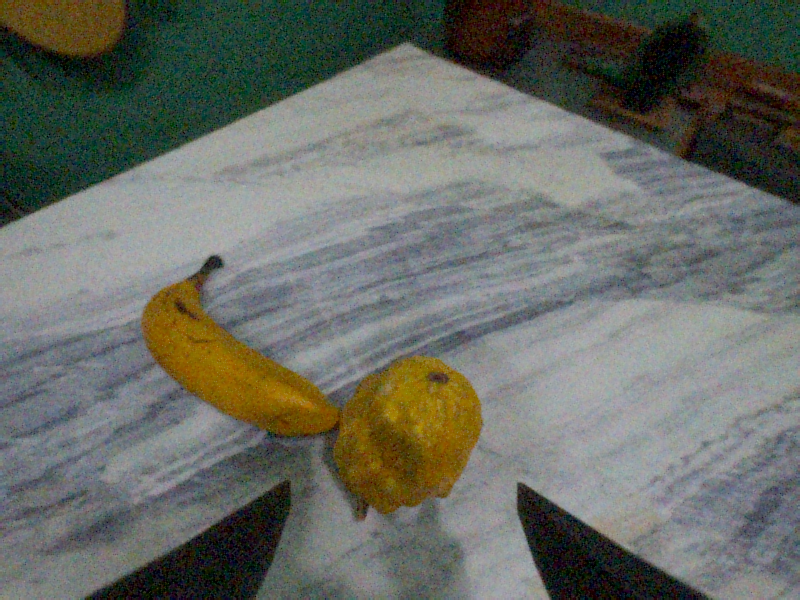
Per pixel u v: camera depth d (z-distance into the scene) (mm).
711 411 201
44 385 186
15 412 178
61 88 688
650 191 313
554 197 301
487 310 230
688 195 313
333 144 324
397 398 130
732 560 161
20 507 156
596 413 196
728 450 189
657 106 777
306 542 155
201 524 156
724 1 796
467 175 311
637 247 272
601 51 930
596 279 251
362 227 266
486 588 150
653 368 214
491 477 174
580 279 250
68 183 783
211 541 74
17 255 232
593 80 867
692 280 256
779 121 694
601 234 278
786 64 800
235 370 160
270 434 179
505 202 293
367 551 154
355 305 226
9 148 678
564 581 80
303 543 154
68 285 221
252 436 178
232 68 926
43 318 208
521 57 919
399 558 154
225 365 161
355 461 128
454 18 818
